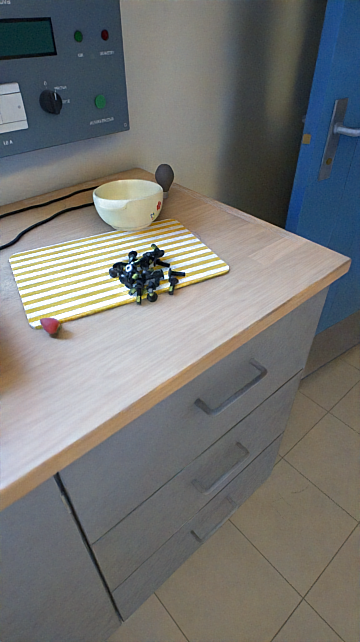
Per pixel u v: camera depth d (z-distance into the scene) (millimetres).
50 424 417
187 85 1034
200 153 1188
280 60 1220
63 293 594
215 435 713
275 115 1334
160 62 949
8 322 547
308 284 621
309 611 1015
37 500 437
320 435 1430
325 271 651
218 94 1120
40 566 517
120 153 1000
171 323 546
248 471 1003
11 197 868
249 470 1004
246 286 617
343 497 1251
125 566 737
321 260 678
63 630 687
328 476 1307
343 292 1394
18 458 386
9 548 447
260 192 1498
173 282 602
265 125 1325
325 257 686
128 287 598
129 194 806
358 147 973
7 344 513
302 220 1005
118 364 485
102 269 646
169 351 503
